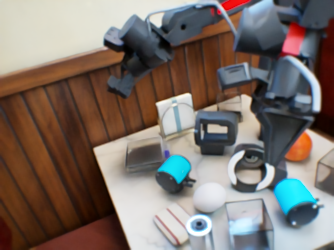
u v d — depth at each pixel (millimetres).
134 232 668
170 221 650
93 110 963
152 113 1053
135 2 874
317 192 679
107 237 1018
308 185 701
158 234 653
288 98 395
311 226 606
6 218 1009
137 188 791
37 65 829
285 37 403
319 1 369
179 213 665
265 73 439
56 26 820
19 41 801
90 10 836
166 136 977
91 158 1036
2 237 874
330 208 636
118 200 764
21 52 815
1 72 817
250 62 1125
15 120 882
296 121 406
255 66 1140
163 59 643
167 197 745
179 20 612
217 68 1077
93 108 960
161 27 675
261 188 698
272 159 415
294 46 406
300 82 409
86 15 838
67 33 839
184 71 1031
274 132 402
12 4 760
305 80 412
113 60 900
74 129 966
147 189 782
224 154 853
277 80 418
